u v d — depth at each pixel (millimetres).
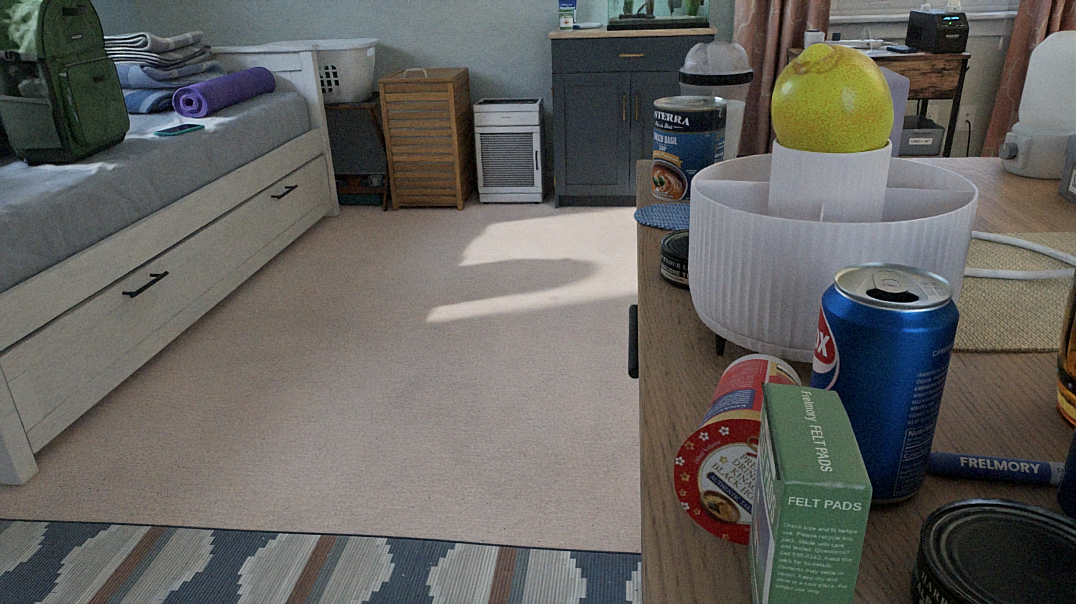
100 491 1664
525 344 2235
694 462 376
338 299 2593
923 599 329
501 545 1455
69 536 1524
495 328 2341
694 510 385
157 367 2186
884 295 384
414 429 1844
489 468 1689
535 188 3499
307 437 1829
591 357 2147
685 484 382
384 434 1828
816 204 511
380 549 1458
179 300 2296
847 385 380
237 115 2750
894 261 464
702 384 527
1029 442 452
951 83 2857
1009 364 537
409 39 3576
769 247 483
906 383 367
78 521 1564
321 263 2921
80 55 2116
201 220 2396
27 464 1704
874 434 381
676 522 399
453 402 1952
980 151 3480
